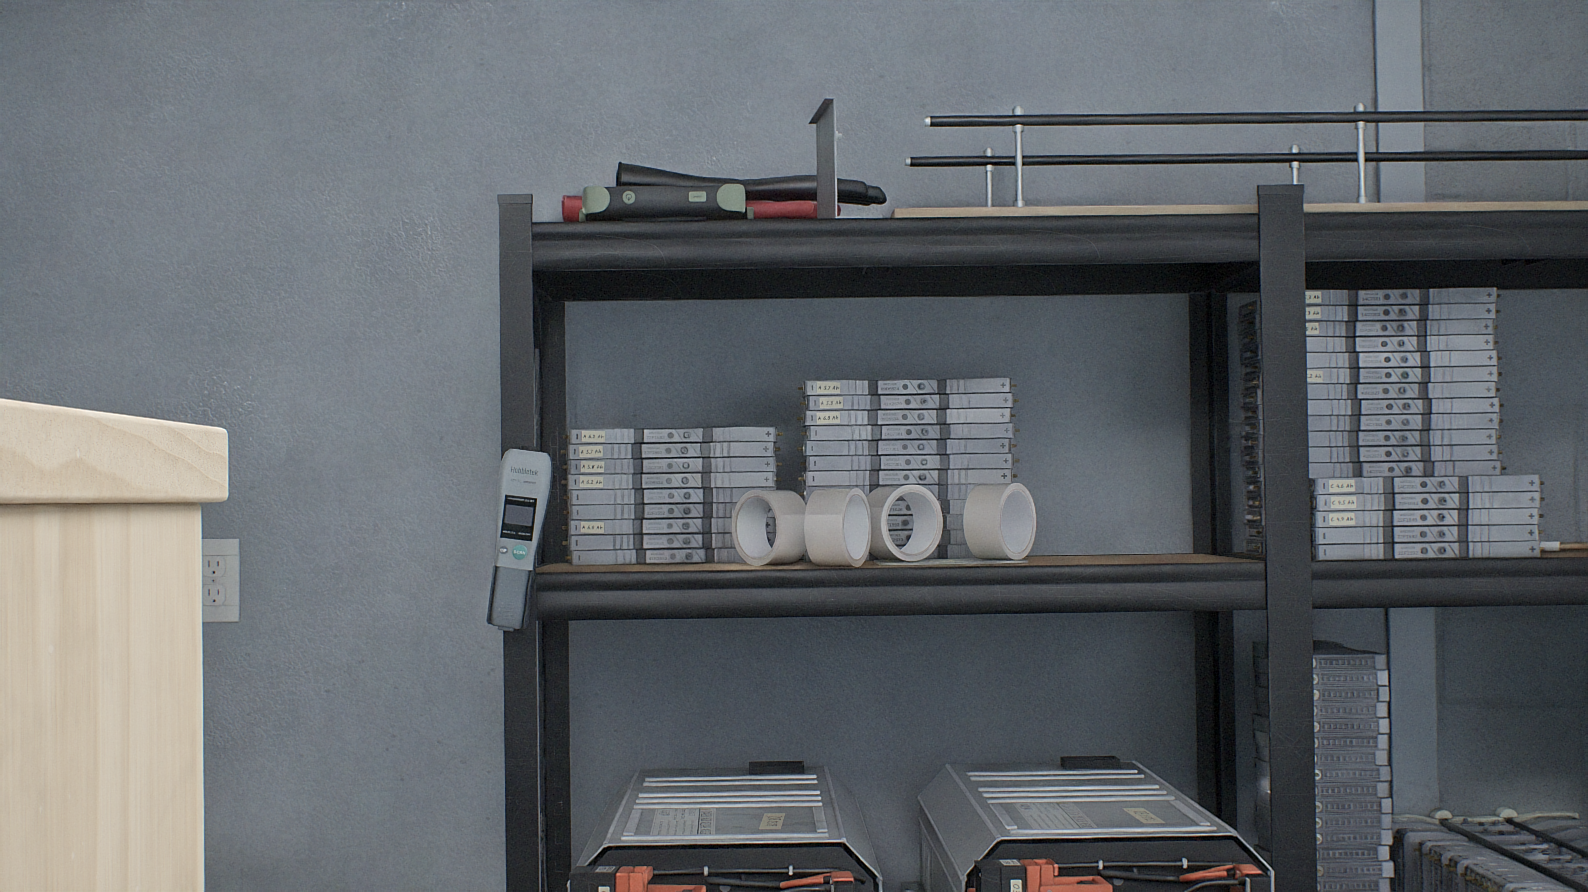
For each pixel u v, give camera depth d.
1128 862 2.268
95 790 0.514
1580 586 2.478
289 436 2.941
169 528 0.582
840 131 2.963
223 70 2.954
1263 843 2.845
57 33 2.953
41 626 0.477
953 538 2.764
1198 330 2.891
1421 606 2.478
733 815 2.460
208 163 2.950
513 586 2.421
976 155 2.965
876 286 2.879
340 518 2.939
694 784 2.727
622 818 2.448
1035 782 2.704
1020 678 2.945
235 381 2.942
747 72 2.964
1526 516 2.518
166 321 2.943
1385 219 2.488
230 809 2.926
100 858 0.517
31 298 2.942
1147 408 2.958
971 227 2.481
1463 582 2.477
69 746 0.495
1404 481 2.523
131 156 2.949
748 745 2.937
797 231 2.479
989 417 2.762
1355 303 2.661
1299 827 2.460
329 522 2.939
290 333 2.945
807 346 2.954
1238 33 2.974
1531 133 2.977
